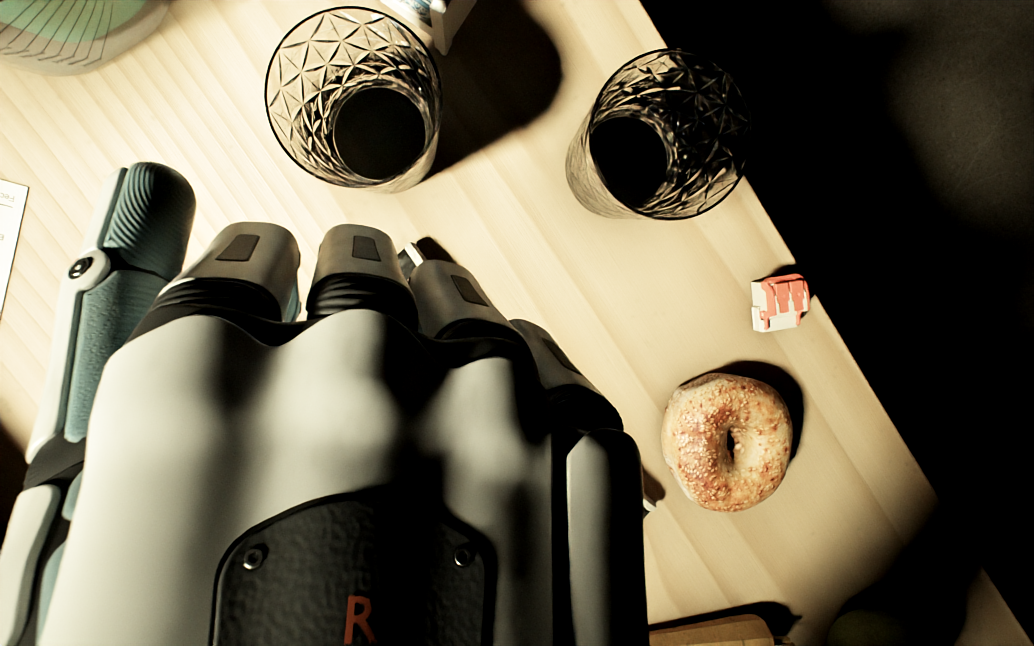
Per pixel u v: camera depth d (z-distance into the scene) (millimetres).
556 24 353
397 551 61
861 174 1266
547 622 63
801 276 356
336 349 71
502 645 60
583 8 354
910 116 1262
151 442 60
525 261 366
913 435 1337
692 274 375
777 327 368
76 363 82
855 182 1267
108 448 59
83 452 74
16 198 339
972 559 411
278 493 61
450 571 62
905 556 407
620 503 76
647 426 383
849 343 1303
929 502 404
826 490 398
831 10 1226
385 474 65
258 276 83
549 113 358
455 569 62
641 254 371
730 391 350
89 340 84
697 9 1204
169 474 58
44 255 344
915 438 1338
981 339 1326
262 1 339
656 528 391
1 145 337
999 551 1382
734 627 381
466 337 83
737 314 380
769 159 1247
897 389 1323
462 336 83
